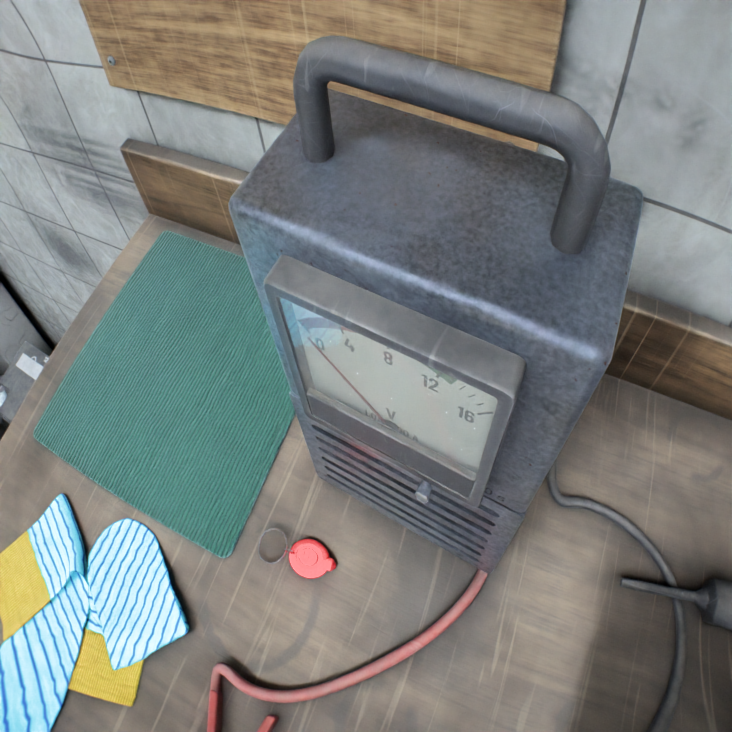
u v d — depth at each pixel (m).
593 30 0.287
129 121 0.534
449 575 0.395
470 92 0.157
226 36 0.385
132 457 0.454
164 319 0.531
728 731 0.328
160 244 0.586
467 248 0.184
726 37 0.253
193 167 0.517
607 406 0.459
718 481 0.415
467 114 0.162
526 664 0.358
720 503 0.404
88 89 0.522
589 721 0.332
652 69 0.286
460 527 0.342
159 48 0.421
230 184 0.507
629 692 0.339
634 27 0.274
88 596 0.383
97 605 0.380
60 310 1.153
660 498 0.413
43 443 0.463
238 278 0.554
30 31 0.489
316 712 0.349
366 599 0.389
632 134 0.323
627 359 0.447
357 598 0.390
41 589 0.390
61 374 0.506
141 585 0.391
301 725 0.345
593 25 0.285
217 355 0.505
